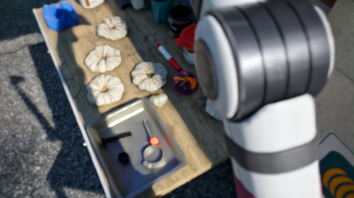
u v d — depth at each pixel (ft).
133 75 2.745
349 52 1.462
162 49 2.930
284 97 0.517
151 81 2.659
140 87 2.659
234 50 0.463
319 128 1.902
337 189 2.006
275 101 0.515
